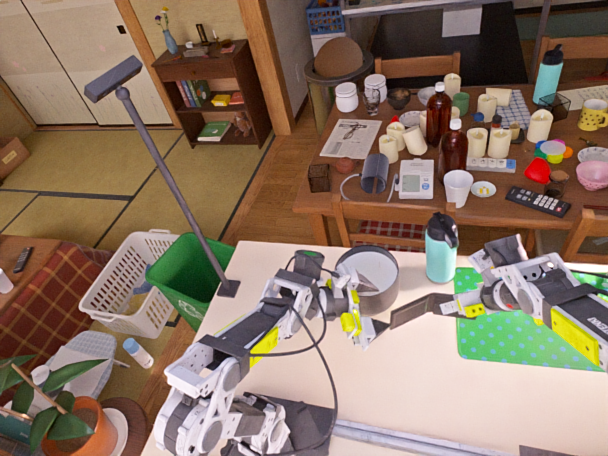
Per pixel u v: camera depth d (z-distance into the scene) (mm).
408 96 1835
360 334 831
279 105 3034
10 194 3418
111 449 1222
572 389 892
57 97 3839
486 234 2179
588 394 879
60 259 2191
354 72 2130
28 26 3339
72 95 3767
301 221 2520
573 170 1426
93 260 2391
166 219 2790
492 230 2189
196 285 2040
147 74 3324
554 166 1457
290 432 900
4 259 2199
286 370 1051
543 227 1394
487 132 1516
